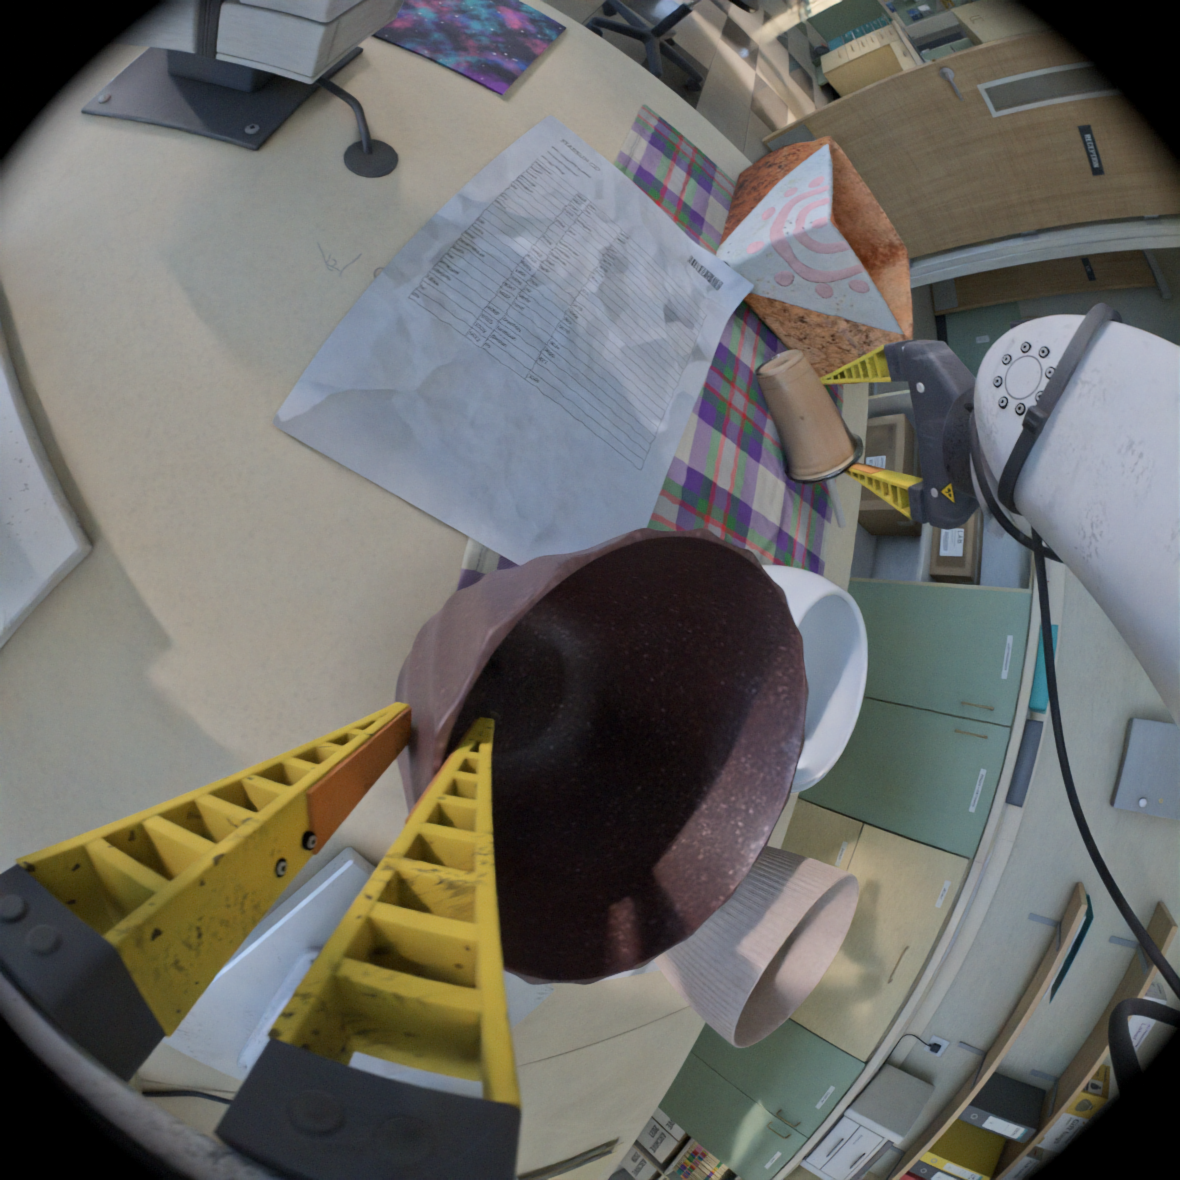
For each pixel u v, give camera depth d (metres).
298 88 0.135
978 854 0.938
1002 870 1.113
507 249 0.228
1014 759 0.947
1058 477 0.086
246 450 0.169
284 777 0.076
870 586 1.488
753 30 1.611
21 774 0.104
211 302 0.148
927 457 0.229
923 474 0.239
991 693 1.065
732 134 1.437
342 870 0.189
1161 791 0.687
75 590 0.127
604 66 0.248
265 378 0.170
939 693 1.201
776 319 0.347
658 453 0.300
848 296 0.293
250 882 0.051
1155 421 0.054
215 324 0.151
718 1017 0.226
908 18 1.724
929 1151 0.584
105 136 0.080
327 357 0.184
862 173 1.500
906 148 1.246
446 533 0.228
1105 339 0.067
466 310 0.219
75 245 0.095
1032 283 2.230
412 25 0.157
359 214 0.179
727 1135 1.053
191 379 0.150
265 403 0.172
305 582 0.190
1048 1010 0.717
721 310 0.329
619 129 0.263
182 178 0.120
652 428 0.296
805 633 0.319
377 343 0.196
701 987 0.242
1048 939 0.864
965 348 2.814
